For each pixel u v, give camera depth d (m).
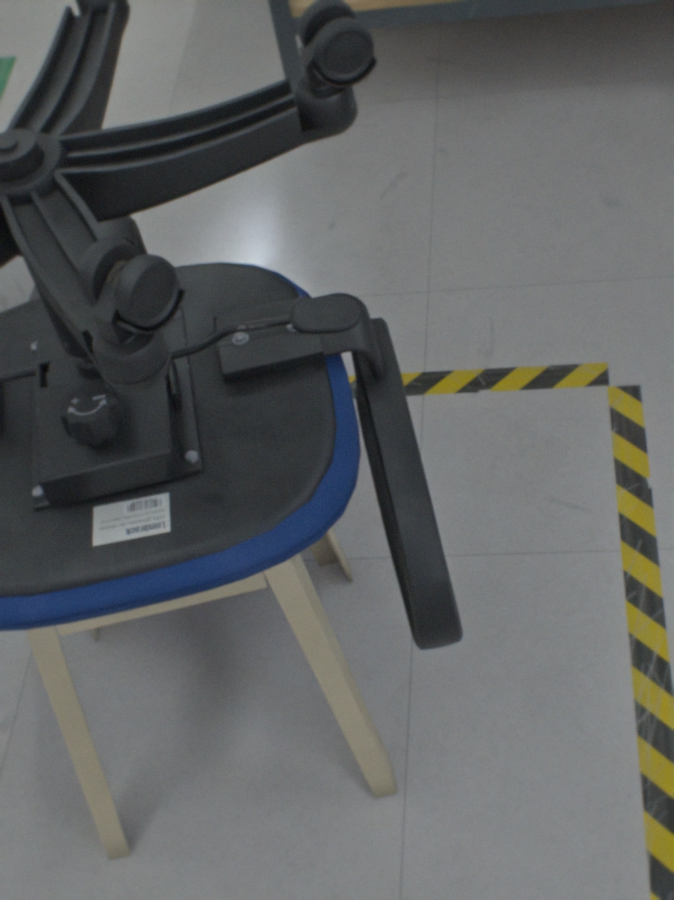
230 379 1.292
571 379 1.983
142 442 1.199
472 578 1.783
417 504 1.278
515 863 1.524
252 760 1.658
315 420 1.245
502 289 2.127
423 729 1.650
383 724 1.663
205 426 1.263
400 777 1.614
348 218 2.296
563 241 2.178
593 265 2.131
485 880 1.517
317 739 1.664
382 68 2.566
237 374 1.289
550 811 1.558
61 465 1.196
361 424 1.587
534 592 1.754
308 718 1.684
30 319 1.407
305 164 2.411
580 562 1.773
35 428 1.287
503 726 1.637
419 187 2.321
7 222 1.095
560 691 1.655
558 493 1.852
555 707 1.642
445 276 2.167
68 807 1.655
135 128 1.130
